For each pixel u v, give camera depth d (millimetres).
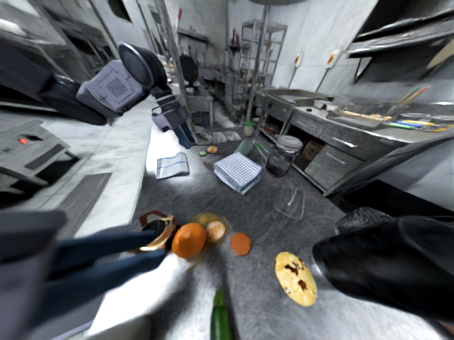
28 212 112
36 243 104
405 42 1069
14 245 99
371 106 1330
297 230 363
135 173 1565
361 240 218
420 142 940
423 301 182
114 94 376
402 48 1338
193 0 3775
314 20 1907
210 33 4176
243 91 2920
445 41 1010
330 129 1245
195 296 249
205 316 235
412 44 1213
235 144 713
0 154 1157
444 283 162
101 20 3581
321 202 452
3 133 1175
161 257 155
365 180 1580
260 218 379
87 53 3379
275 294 262
